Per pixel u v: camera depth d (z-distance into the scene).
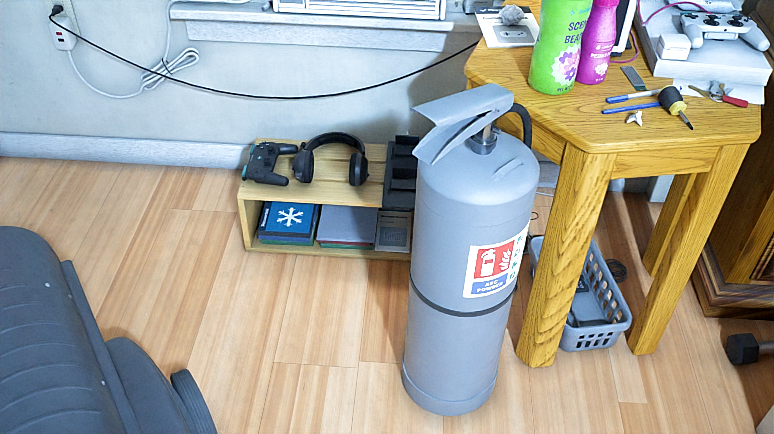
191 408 1.291
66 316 1.090
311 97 1.813
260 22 1.737
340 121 1.944
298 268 1.780
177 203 1.951
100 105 1.957
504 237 1.141
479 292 1.218
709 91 1.267
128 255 1.799
